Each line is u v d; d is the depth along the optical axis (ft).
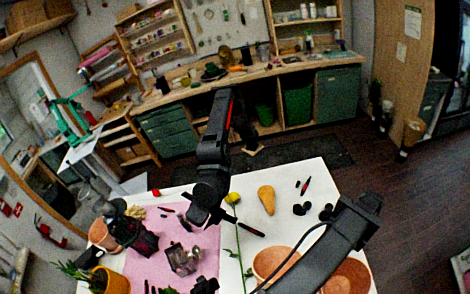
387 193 4.681
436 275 2.471
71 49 5.373
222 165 1.469
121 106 6.870
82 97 6.240
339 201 0.936
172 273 1.937
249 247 2.012
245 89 8.065
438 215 3.517
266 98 6.918
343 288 1.398
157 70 7.131
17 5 1.466
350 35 6.391
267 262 1.627
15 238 2.357
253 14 5.831
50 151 7.079
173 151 7.566
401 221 3.953
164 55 6.299
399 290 2.770
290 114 6.905
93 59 5.574
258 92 8.203
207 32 6.204
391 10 3.632
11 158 5.916
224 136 1.476
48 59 4.188
